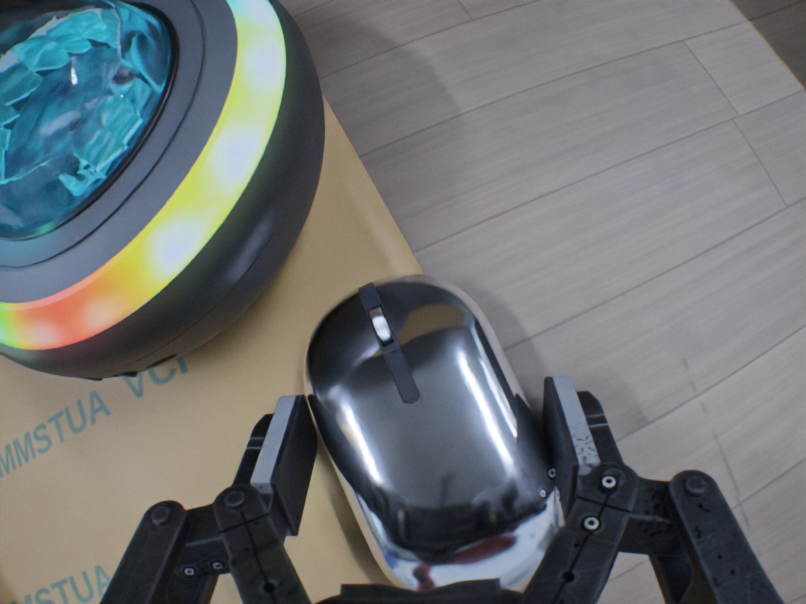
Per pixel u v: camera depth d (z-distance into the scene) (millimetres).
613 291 163
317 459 162
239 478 126
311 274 177
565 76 184
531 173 176
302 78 129
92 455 171
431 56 192
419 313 149
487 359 142
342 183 183
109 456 170
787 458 142
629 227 167
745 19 182
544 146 178
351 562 153
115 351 118
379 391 140
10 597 161
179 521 107
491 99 185
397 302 154
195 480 164
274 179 122
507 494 129
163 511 108
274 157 121
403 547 130
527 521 129
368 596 90
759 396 148
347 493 140
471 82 187
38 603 159
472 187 177
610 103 179
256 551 94
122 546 162
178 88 116
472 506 129
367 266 175
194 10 125
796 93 171
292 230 140
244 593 85
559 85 183
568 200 172
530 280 167
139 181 111
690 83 177
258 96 119
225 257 119
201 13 123
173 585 111
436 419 135
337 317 158
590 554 84
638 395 155
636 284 163
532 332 164
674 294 160
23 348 115
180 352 137
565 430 122
